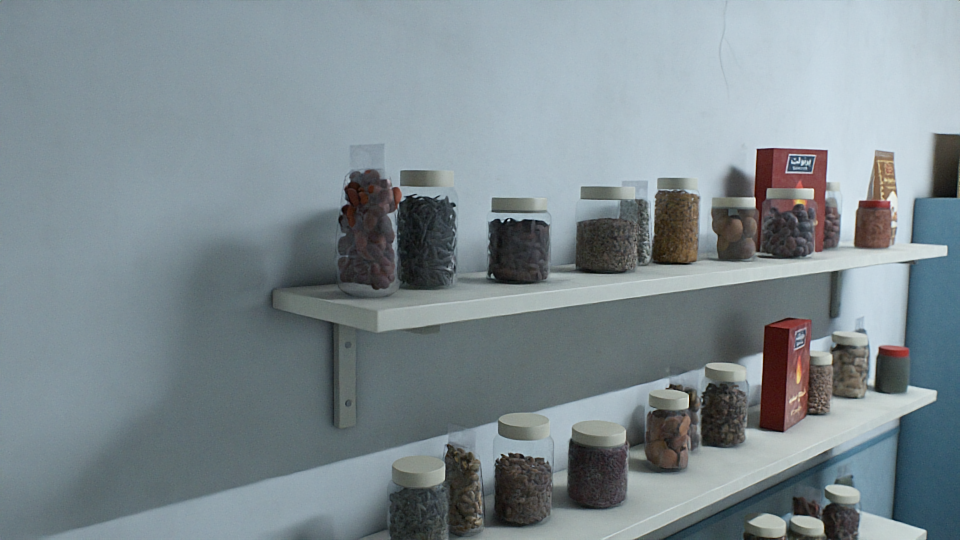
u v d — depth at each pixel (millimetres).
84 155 755
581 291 941
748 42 1516
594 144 1244
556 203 1198
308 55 903
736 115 1510
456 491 1005
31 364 740
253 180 871
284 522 933
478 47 1069
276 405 913
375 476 1016
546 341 1209
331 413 964
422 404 1058
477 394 1123
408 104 1001
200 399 852
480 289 908
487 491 1152
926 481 2149
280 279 903
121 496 805
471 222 1088
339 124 937
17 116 715
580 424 1145
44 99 729
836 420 1542
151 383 816
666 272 1117
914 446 2166
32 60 720
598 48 1231
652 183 1353
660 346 1409
